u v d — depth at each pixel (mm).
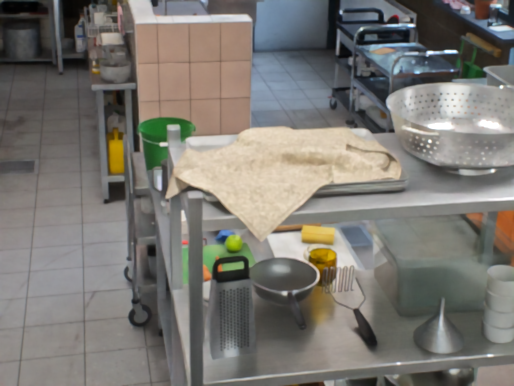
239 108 5944
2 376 4312
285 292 2217
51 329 4684
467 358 2111
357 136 2214
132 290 4621
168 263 3456
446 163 2023
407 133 2049
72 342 4575
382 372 2080
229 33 5734
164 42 5677
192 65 5769
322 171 1965
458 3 7149
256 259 3498
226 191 1882
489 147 1969
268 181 1975
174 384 2484
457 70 6420
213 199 1901
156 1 7806
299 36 9999
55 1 8689
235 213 1853
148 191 4419
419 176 2071
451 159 2006
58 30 8798
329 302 2324
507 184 2037
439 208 1939
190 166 2012
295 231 3733
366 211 1907
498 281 2107
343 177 2004
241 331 2076
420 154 2051
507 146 1977
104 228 5783
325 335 2180
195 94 5848
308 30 9992
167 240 3636
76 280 5157
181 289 2372
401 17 7903
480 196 1971
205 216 1849
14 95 8311
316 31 10015
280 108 8133
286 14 9873
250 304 2061
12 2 9244
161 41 5671
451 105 2288
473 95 2279
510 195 1980
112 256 5431
